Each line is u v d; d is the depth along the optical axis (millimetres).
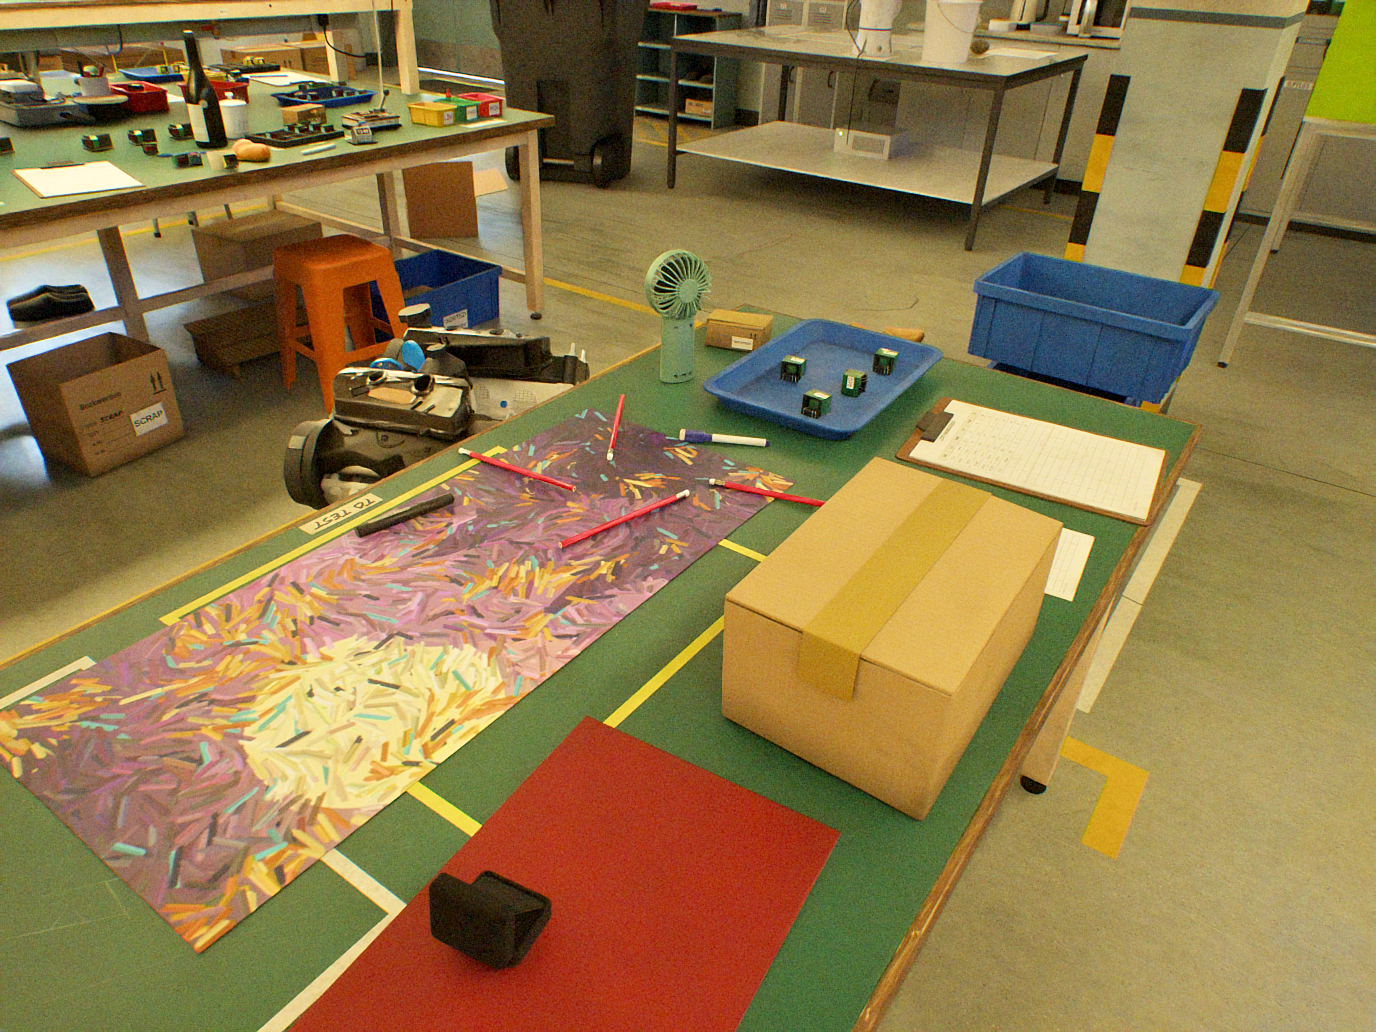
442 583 1006
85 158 2571
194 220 4377
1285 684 2055
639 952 654
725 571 1045
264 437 2843
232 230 3798
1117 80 2552
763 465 1252
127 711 832
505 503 1146
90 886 686
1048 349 2400
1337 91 3027
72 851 711
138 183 2349
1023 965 1474
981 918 1542
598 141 5495
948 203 5572
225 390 3107
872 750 757
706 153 5437
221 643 912
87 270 4049
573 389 1433
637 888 697
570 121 5451
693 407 1394
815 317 3878
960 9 4505
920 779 740
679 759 805
